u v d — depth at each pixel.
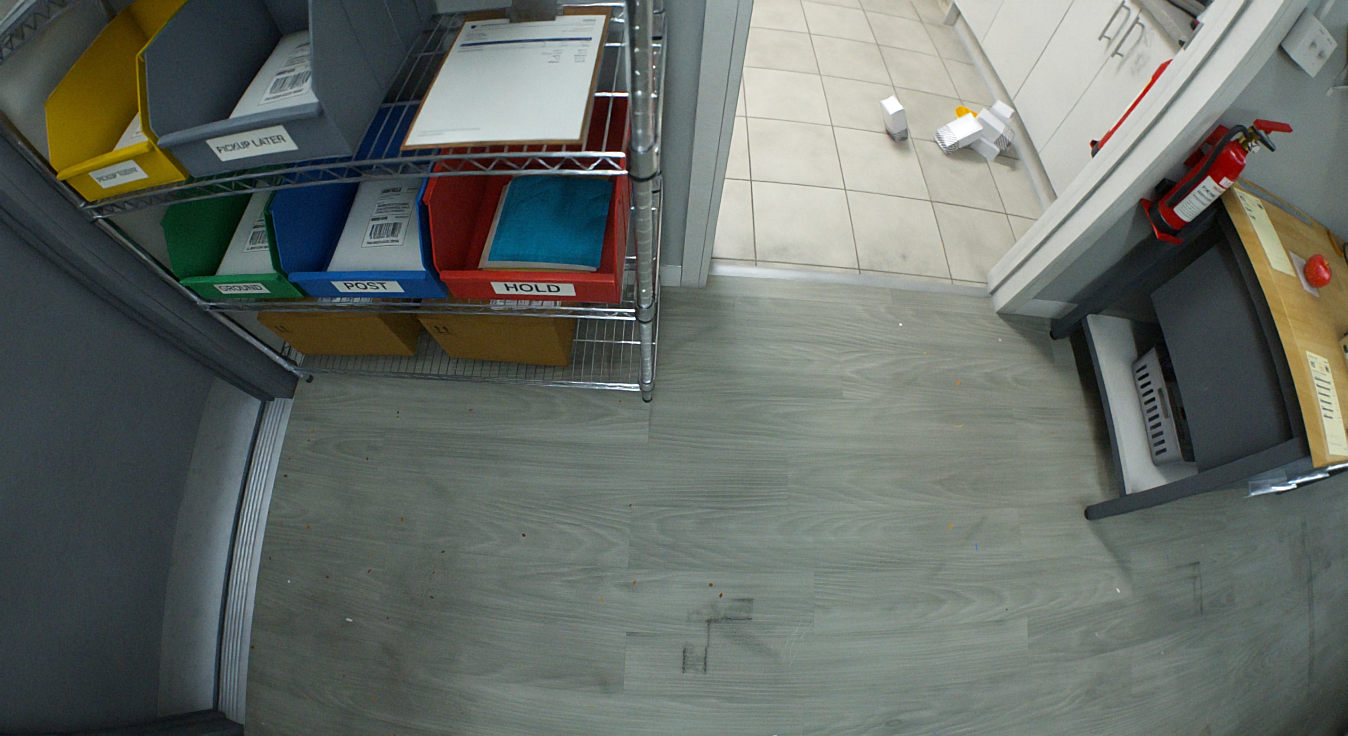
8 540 0.464
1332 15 0.264
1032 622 1.115
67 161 0.481
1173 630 1.066
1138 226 1.002
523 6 0.640
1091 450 1.296
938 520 1.227
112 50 0.504
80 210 0.553
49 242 0.542
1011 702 1.037
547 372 1.370
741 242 1.538
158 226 0.796
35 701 0.425
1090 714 1.000
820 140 1.724
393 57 0.591
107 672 0.646
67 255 0.587
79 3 0.428
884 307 1.463
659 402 1.343
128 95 0.575
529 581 1.167
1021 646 1.092
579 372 1.371
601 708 1.059
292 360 1.250
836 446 1.303
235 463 1.178
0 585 0.422
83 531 0.662
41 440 0.573
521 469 1.270
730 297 1.464
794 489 1.260
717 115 0.892
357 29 0.495
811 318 1.443
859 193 1.631
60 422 0.624
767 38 1.972
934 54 2.005
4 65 0.315
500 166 0.996
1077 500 1.239
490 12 0.661
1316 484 1.209
